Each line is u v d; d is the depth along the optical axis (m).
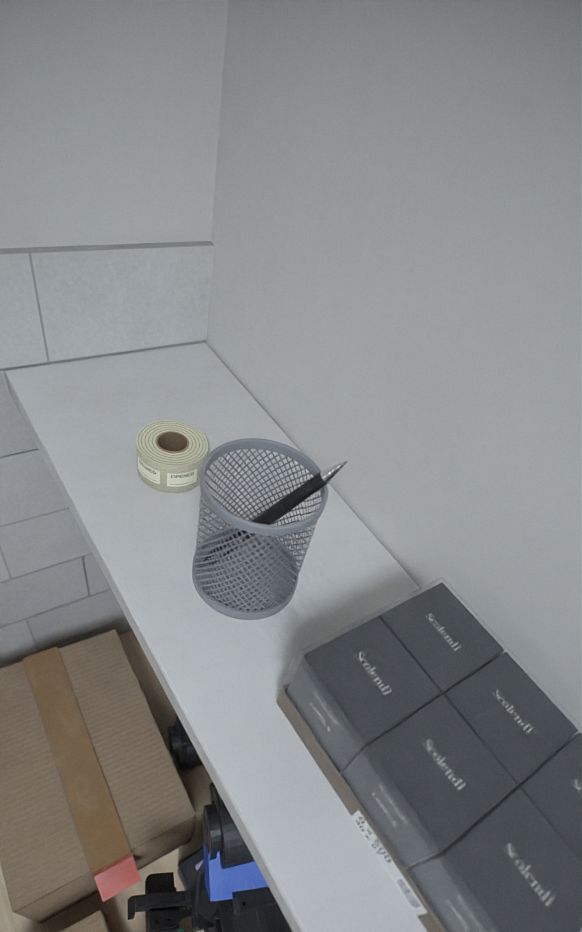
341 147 0.347
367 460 0.432
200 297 0.547
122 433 0.468
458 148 0.283
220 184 0.472
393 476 0.413
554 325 0.273
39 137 0.387
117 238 0.468
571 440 0.286
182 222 0.488
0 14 0.330
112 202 0.445
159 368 0.540
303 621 0.383
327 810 0.305
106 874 0.610
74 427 0.460
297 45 0.349
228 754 0.313
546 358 0.282
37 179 0.405
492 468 0.334
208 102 0.429
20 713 0.674
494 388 0.314
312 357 0.446
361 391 0.410
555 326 0.273
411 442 0.384
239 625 0.370
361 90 0.321
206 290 0.545
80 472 0.429
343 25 0.316
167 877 0.521
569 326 0.267
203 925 0.478
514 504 0.329
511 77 0.251
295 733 0.330
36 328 0.479
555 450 0.295
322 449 0.478
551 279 0.266
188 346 0.577
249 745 0.319
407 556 0.431
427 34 0.277
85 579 0.787
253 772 0.310
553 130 0.244
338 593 0.405
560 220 0.254
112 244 0.469
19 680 0.700
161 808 0.640
